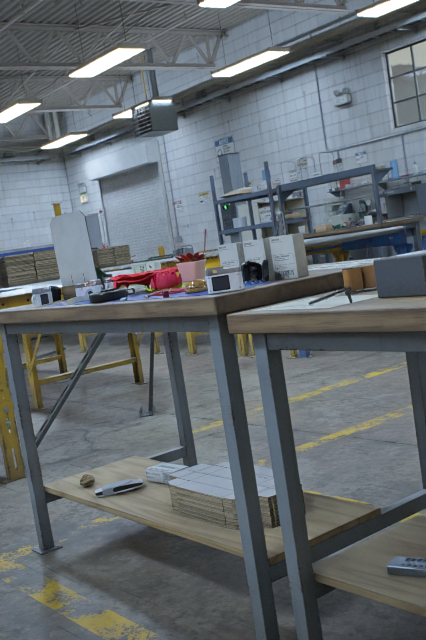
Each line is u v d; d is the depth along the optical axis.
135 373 6.339
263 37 15.103
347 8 13.456
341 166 9.003
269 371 1.735
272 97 15.197
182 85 17.235
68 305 2.405
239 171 14.796
